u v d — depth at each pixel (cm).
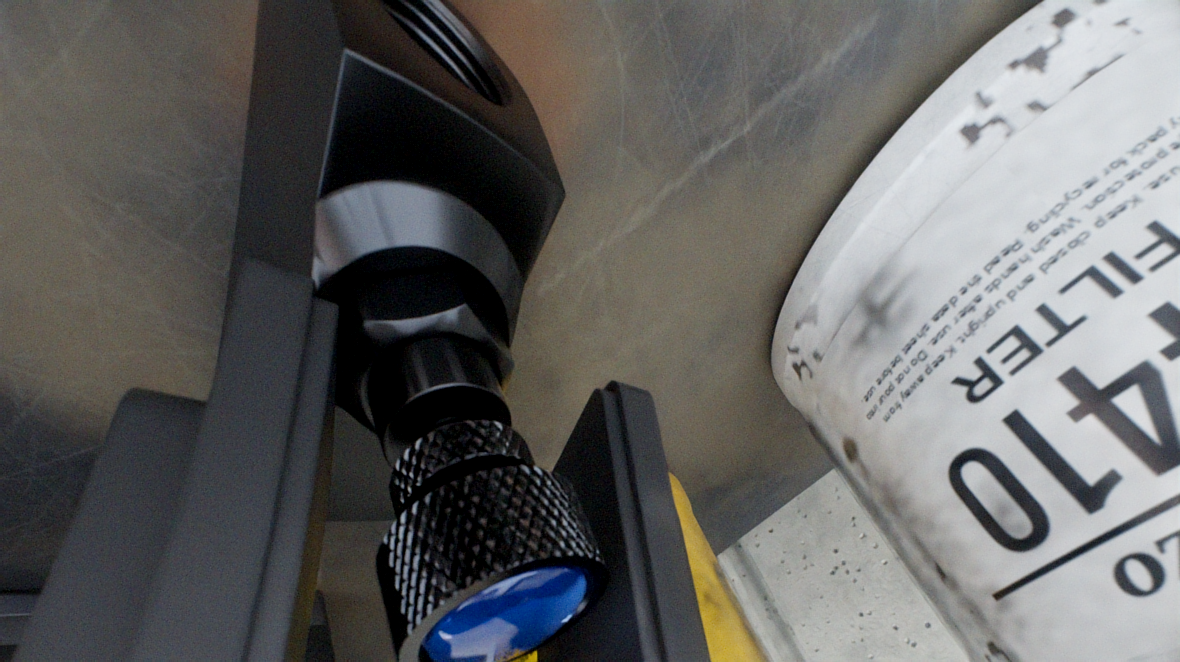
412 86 5.2
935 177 11.4
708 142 10.3
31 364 8.5
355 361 5.9
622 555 5.7
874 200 12.1
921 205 11.5
